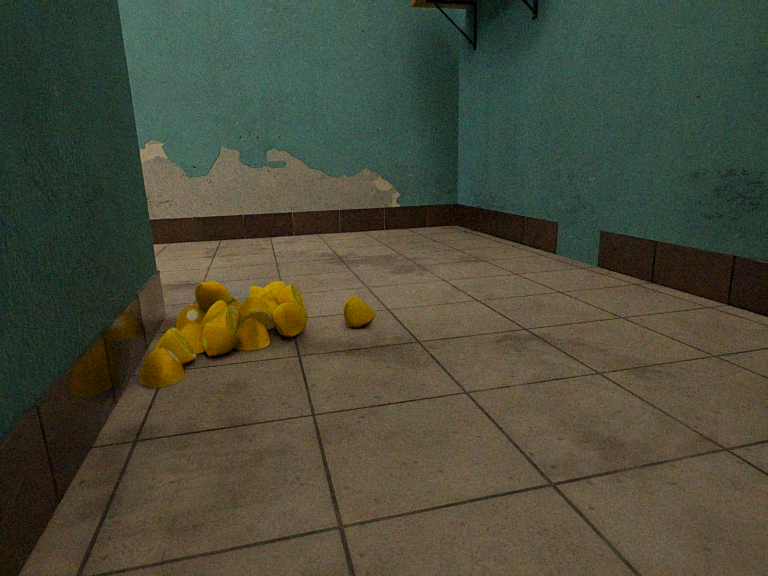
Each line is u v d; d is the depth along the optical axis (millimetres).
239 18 1889
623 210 1254
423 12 2047
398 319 964
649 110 1144
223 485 479
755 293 932
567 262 1435
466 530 411
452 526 416
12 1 465
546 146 1556
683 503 435
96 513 445
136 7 1800
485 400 631
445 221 2281
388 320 960
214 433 572
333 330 912
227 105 1949
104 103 734
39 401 441
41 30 526
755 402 606
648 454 508
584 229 1411
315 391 670
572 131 1424
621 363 731
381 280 1285
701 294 1047
